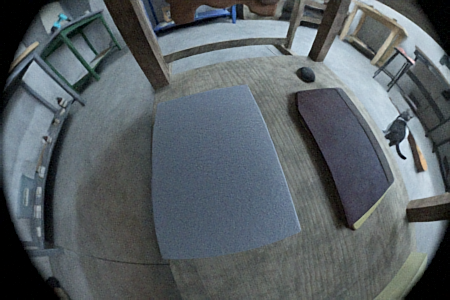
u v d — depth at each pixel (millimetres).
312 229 263
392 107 710
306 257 228
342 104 429
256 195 238
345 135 362
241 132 303
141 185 501
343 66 952
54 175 489
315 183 320
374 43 1066
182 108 346
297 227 208
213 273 225
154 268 331
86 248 306
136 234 397
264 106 448
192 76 547
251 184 248
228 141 294
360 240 216
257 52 969
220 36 1190
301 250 240
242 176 256
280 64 582
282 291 187
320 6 1128
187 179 257
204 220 220
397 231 180
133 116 691
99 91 913
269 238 203
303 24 1694
